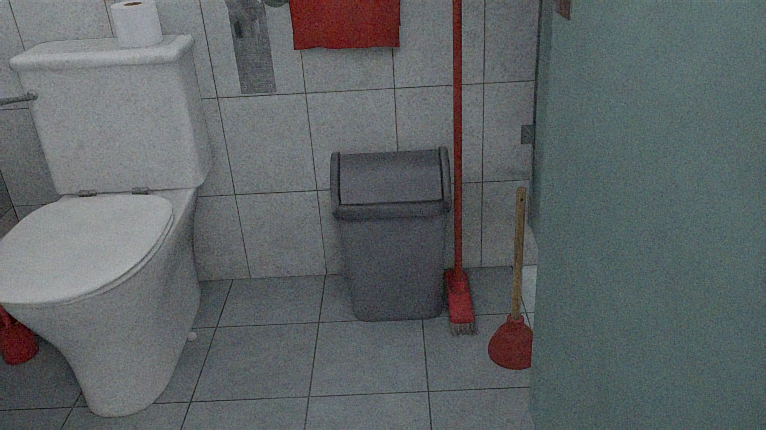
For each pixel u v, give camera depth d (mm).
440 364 1788
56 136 1746
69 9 1787
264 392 1731
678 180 691
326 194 2054
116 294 1430
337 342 1891
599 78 865
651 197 754
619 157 828
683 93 664
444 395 1686
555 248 1114
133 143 1756
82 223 1582
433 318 1963
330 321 1979
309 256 2160
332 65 1862
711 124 621
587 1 878
